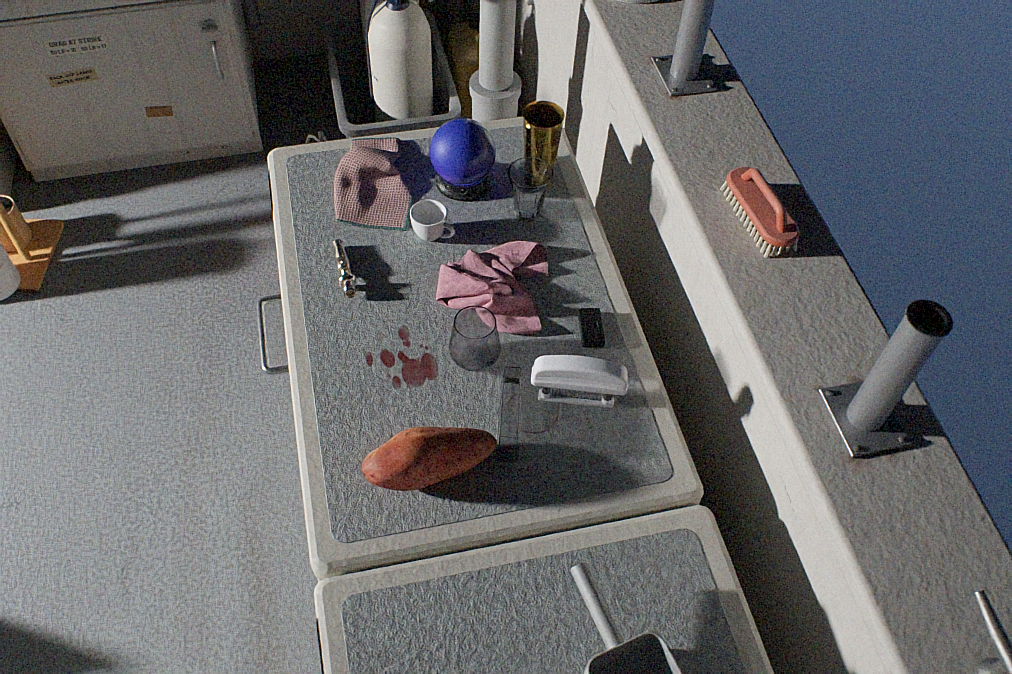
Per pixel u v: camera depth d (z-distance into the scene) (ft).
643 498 4.421
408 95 7.798
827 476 3.929
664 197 5.426
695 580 4.179
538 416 4.669
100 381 7.102
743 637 4.032
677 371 5.694
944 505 3.862
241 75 7.889
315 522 4.289
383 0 7.743
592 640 4.000
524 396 4.737
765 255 4.648
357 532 4.263
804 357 4.299
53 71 7.362
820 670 4.340
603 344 4.918
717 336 4.968
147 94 7.746
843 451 4.004
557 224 5.460
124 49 7.358
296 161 5.704
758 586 4.945
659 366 6.024
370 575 4.146
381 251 5.288
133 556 6.270
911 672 3.438
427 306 5.062
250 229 8.091
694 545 4.280
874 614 3.584
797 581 4.448
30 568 6.187
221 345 7.343
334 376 4.770
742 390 4.751
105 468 6.660
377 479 4.212
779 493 4.499
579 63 6.704
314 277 5.157
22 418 6.880
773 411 4.193
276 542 6.373
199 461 6.723
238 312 7.545
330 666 3.899
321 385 4.735
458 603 4.079
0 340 7.297
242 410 6.994
